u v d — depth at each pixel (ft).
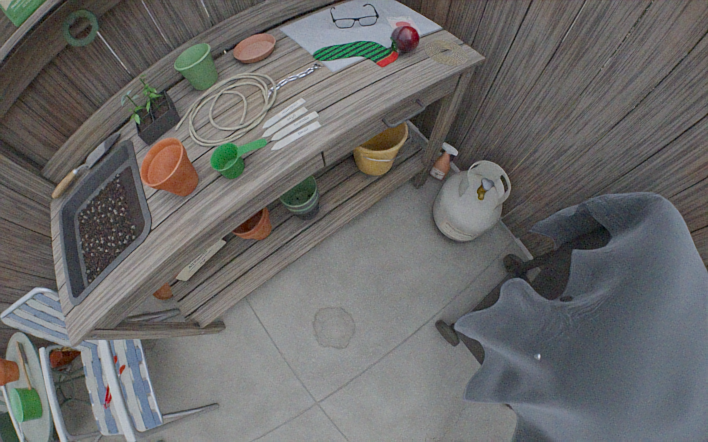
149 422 2.285
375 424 3.513
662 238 0.928
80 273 1.609
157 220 1.624
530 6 1.765
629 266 1.030
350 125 1.817
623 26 1.140
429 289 4.188
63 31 0.895
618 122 1.757
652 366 0.805
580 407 1.030
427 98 2.255
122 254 1.532
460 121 3.879
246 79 2.026
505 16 2.074
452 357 3.825
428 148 3.625
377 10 2.351
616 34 1.242
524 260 4.283
